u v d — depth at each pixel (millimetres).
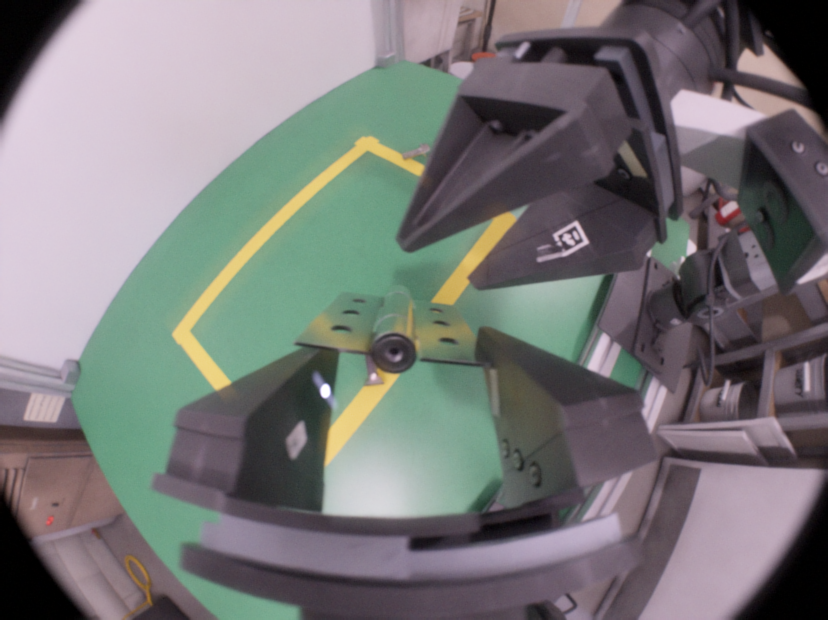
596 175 67
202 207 456
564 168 68
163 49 219
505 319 391
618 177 94
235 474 51
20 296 187
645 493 913
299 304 394
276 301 395
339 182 467
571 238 123
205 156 429
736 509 433
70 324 308
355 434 340
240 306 392
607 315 346
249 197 460
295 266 414
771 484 343
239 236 432
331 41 459
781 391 486
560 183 74
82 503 420
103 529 727
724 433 618
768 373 568
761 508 334
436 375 366
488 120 100
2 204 113
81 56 118
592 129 54
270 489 63
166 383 348
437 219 103
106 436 306
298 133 516
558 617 133
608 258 109
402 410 351
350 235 431
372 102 550
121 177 297
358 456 331
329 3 372
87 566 468
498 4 1562
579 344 380
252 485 56
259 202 455
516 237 149
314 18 382
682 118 56
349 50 515
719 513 496
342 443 336
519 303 399
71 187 219
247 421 59
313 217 442
